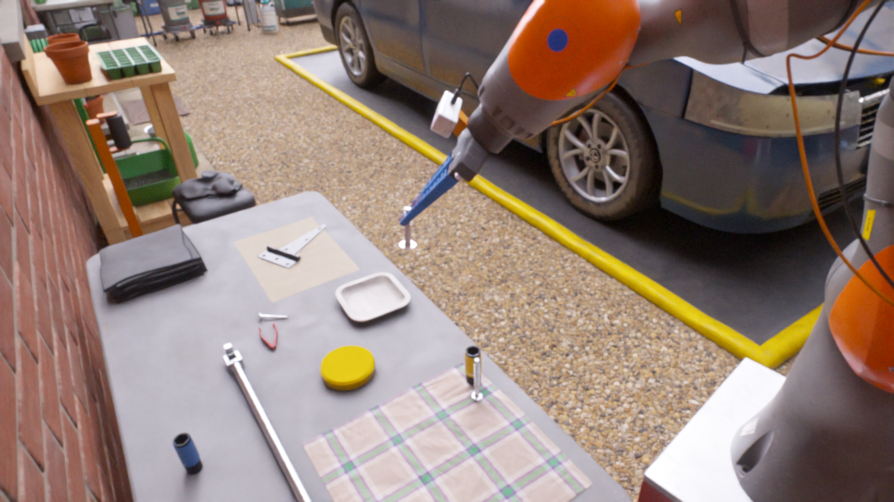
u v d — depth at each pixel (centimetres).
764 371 109.3
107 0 457.4
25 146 158.3
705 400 190.0
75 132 226.4
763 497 85.4
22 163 140.7
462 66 336.0
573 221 287.8
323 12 490.4
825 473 78.3
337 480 85.1
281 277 128.9
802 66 218.8
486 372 102.7
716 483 89.8
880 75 228.9
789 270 248.0
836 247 56.0
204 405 98.1
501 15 292.2
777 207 222.6
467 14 315.5
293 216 152.1
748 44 55.8
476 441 90.2
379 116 409.0
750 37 55.9
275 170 349.9
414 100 448.2
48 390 84.1
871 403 74.8
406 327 113.5
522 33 64.0
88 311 153.1
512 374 202.5
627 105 247.6
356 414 95.5
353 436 91.7
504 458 87.5
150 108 290.7
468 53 326.3
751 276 245.1
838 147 54.6
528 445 89.3
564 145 290.4
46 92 213.8
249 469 87.2
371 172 344.2
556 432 91.3
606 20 59.2
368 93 466.0
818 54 53.9
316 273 129.9
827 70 218.7
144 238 135.9
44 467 68.6
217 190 230.3
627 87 241.5
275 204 158.0
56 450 76.7
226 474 86.6
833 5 53.0
